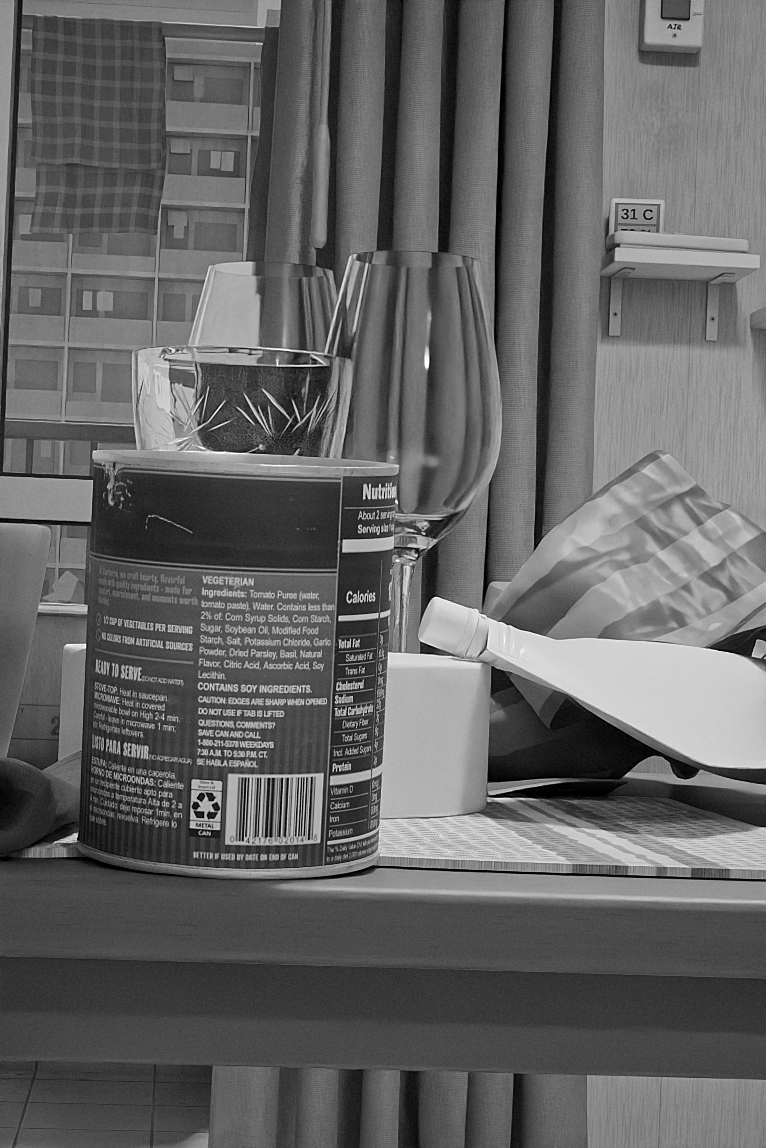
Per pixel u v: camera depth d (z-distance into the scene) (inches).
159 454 30.63
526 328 111.48
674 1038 29.47
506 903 27.88
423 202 111.07
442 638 36.88
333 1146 111.36
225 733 27.86
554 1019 29.36
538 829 34.57
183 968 29.03
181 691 27.91
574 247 112.21
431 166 111.41
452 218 113.08
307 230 111.46
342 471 28.05
